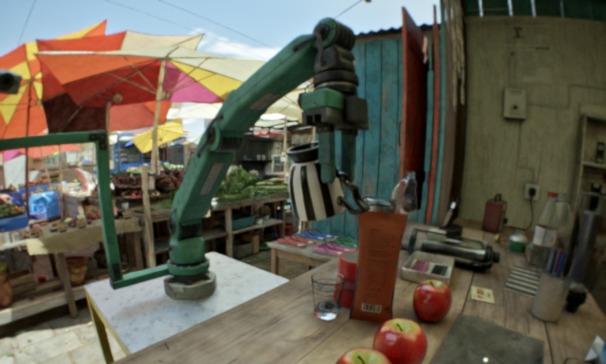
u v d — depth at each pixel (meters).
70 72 2.080
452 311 0.540
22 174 8.962
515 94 1.212
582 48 0.902
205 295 0.914
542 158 1.248
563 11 0.890
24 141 0.532
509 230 1.332
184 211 0.797
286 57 0.423
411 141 1.399
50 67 1.776
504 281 0.679
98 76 2.559
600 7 0.736
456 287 0.651
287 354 0.430
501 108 1.324
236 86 3.331
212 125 0.617
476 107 1.417
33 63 2.573
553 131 1.165
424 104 1.515
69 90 2.542
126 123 4.106
